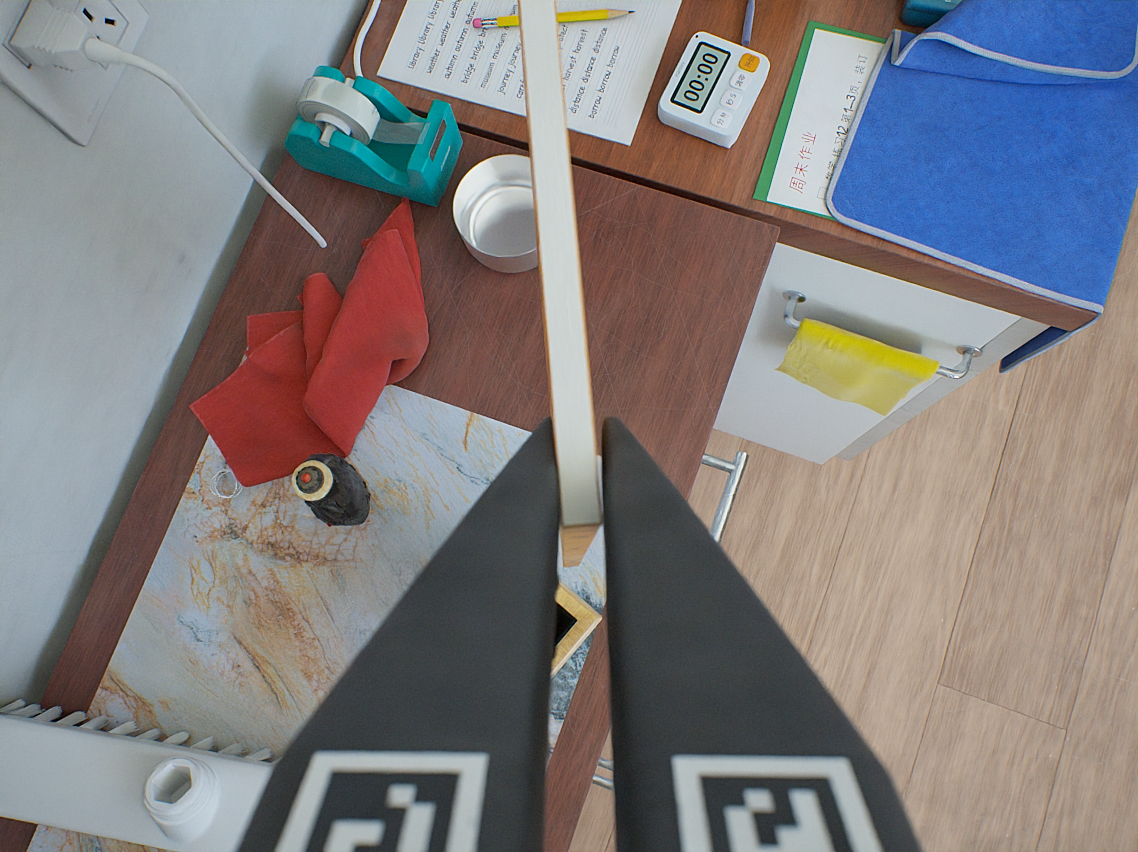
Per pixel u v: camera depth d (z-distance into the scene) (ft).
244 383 1.979
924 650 4.227
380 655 0.352
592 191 2.025
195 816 1.577
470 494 1.908
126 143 1.675
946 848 4.059
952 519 4.332
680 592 0.396
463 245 2.021
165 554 1.928
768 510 4.400
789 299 2.551
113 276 1.765
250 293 2.034
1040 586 4.246
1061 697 4.147
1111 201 2.030
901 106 2.104
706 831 0.268
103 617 1.915
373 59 2.238
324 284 1.993
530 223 2.016
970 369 2.639
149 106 1.701
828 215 2.074
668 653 0.353
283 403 1.958
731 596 0.393
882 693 4.203
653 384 1.931
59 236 1.592
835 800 0.278
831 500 4.389
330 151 1.927
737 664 0.345
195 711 1.860
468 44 2.221
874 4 2.174
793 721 0.314
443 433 1.937
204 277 2.065
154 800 1.547
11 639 1.837
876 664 4.230
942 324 2.396
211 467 1.958
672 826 0.272
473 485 1.911
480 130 2.186
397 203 2.052
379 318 1.938
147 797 1.550
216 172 1.975
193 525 1.936
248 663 1.871
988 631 4.224
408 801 0.279
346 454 1.915
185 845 1.622
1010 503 4.328
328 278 2.010
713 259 1.975
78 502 1.897
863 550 4.333
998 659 4.197
